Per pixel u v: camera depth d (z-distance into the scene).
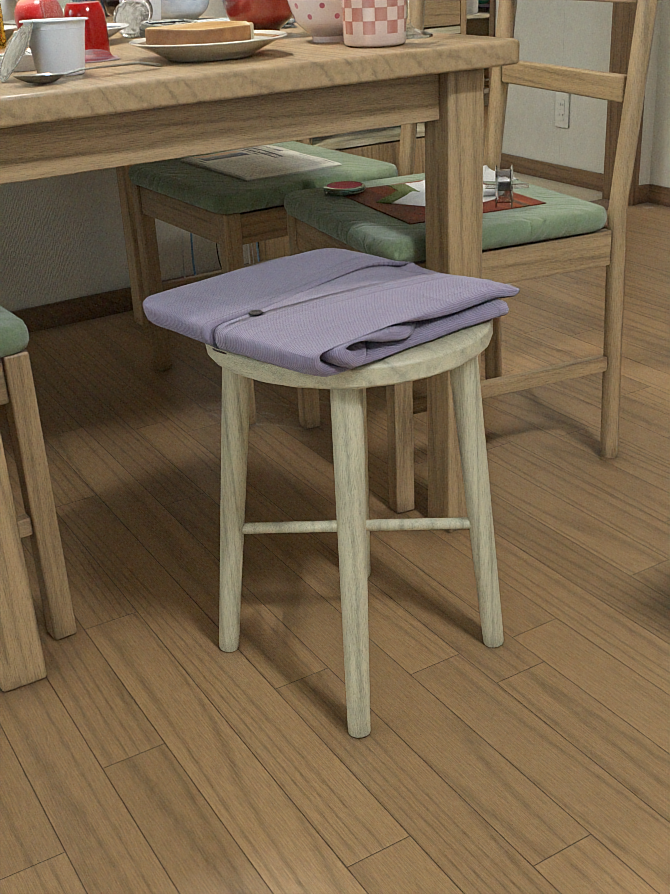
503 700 1.281
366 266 1.264
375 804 1.137
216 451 1.944
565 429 1.961
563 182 3.832
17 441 1.310
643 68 1.582
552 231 1.617
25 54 1.270
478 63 1.326
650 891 1.016
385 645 1.392
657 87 3.369
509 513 1.690
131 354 2.426
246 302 1.145
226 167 2.027
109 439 2.013
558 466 1.828
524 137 3.957
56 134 1.153
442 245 1.465
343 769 1.187
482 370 2.241
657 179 3.467
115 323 2.631
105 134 1.180
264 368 1.091
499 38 1.371
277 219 1.930
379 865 1.061
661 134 3.405
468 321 1.132
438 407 1.576
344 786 1.163
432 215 1.467
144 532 1.688
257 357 1.045
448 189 1.423
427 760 1.194
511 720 1.248
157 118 1.204
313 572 1.560
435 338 1.109
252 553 1.616
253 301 1.147
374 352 1.058
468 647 1.379
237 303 1.143
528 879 1.037
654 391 2.100
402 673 1.337
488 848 1.075
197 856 1.083
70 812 1.146
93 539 1.675
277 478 1.836
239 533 1.320
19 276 2.544
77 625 1.464
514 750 1.202
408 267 1.339
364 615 1.182
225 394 1.240
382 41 1.319
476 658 1.358
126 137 1.193
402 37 1.333
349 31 1.328
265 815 1.130
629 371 2.200
